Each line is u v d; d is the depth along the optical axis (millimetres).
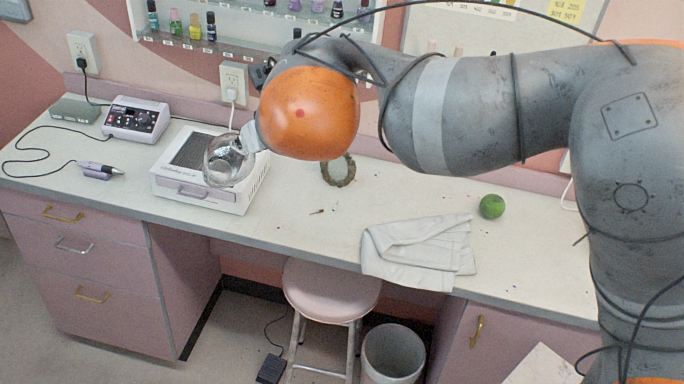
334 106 681
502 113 578
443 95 589
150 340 1911
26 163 1545
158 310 1770
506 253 1439
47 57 1757
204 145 1560
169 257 1722
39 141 1616
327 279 1659
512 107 579
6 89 1892
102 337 1982
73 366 2041
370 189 1575
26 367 2025
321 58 712
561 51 596
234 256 2063
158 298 1727
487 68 593
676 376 633
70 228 1594
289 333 2210
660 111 469
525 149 610
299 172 1605
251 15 1473
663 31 1268
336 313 1590
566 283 1381
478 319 1422
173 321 1872
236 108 1687
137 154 1608
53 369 2027
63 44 1708
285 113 675
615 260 561
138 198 1481
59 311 1933
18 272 2321
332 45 711
